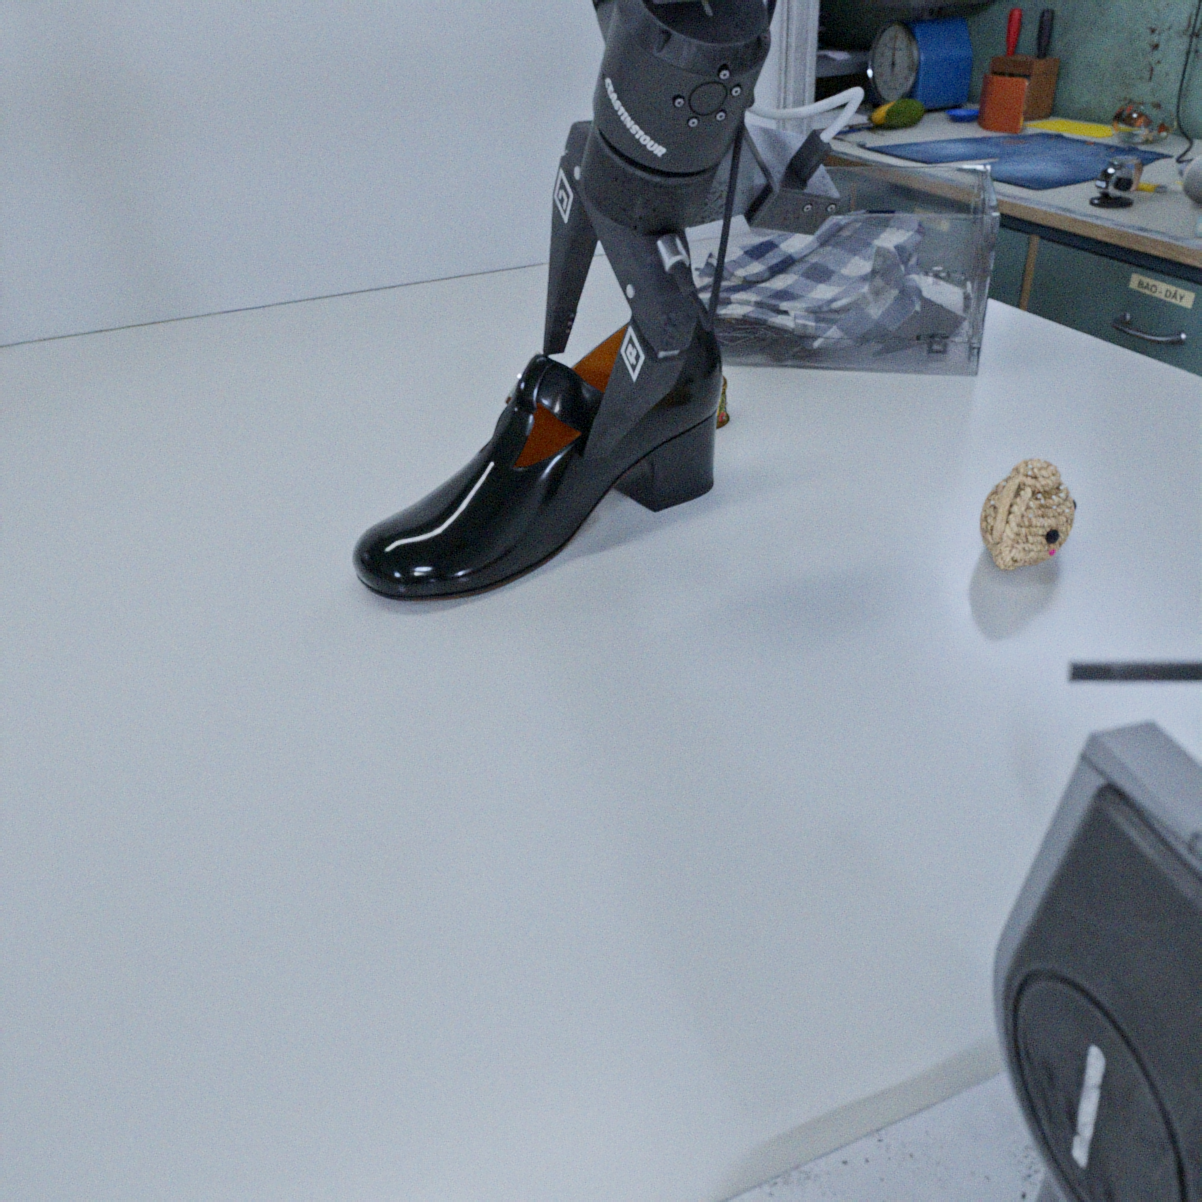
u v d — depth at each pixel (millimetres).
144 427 787
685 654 504
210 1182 297
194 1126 312
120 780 446
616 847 399
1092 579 544
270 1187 295
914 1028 328
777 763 435
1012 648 496
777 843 397
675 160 401
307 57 958
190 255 999
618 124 397
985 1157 280
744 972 348
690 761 439
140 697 496
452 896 382
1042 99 2453
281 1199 292
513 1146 302
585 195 439
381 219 1050
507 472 562
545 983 348
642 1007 339
